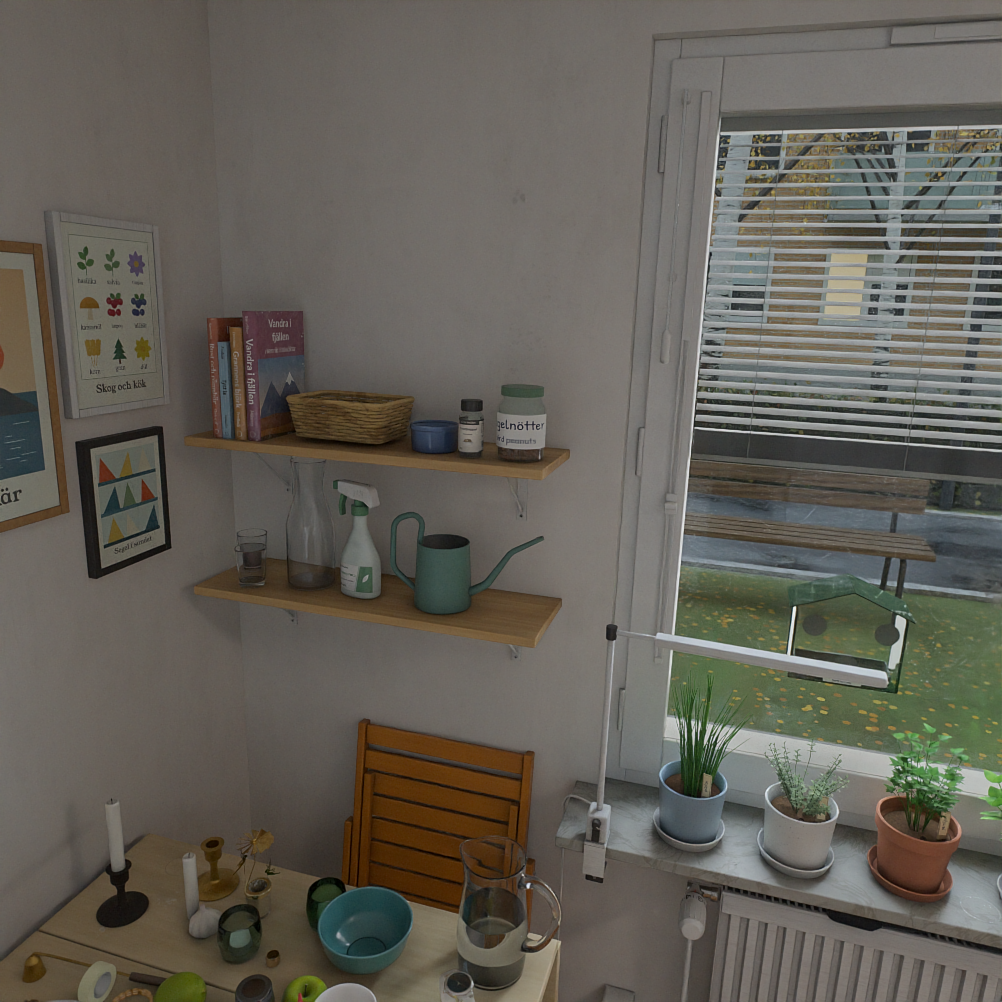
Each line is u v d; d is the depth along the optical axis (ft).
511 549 4.781
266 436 4.864
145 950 4.160
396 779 5.755
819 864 4.556
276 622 5.861
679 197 4.451
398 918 4.277
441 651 5.503
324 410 4.702
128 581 4.802
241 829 6.260
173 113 4.766
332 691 5.853
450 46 4.577
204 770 5.720
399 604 4.948
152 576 4.998
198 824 5.717
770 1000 5.003
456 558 4.755
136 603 4.886
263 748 6.169
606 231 4.554
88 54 4.139
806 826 4.448
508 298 4.808
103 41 4.222
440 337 4.991
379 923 4.307
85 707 4.575
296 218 5.095
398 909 4.286
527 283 4.754
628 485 4.951
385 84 4.736
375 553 4.985
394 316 5.050
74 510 4.354
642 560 4.990
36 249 3.889
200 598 5.478
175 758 5.395
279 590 5.114
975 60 3.914
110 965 3.880
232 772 6.061
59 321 4.093
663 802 4.793
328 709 5.901
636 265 4.562
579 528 5.006
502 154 4.628
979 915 4.310
